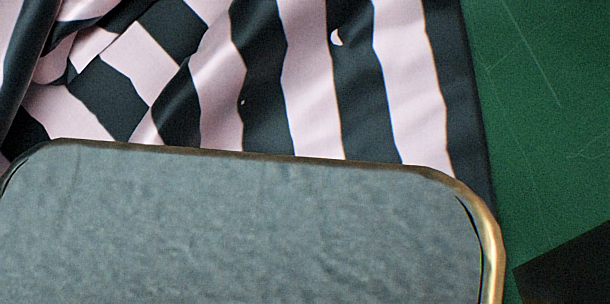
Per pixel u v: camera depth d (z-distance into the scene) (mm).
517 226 379
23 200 186
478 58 391
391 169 164
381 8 404
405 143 395
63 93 450
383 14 403
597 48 375
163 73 434
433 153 391
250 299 170
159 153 178
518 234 379
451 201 160
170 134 393
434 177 161
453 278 159
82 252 181
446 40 394
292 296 167
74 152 183
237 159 173
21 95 430
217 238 173
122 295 177
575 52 378
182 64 401
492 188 382
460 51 392
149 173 178
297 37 402
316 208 167
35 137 452
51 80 443
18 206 186
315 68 409
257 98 411
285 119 413
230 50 394
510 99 385
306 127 410
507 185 382
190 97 393
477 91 388
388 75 400
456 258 159
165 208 176
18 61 424
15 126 456
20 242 185
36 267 183
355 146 402
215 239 173
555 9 382
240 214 172
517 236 379
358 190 165
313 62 408
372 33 404
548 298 67
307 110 410
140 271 177
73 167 183
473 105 388
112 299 178
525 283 70
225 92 398
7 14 429
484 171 383
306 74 409
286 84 411
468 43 391
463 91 390
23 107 455
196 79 394
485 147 385
